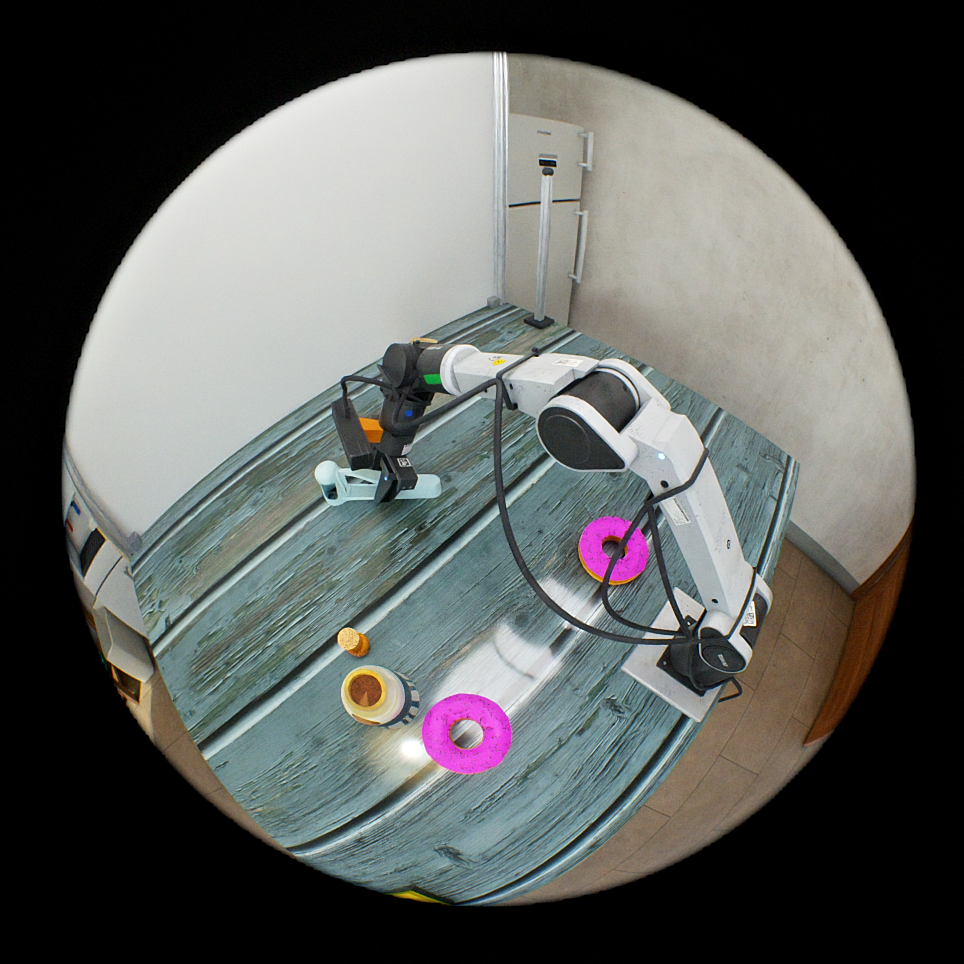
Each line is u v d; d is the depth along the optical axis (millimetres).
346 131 404
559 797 316
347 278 654
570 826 286
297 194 447
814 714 806
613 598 486
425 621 470
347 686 323
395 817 294
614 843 682
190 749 755
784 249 744
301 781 309
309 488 609
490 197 766
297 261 545
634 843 663
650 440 259
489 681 420
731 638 278
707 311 1162
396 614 475
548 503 588
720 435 689
